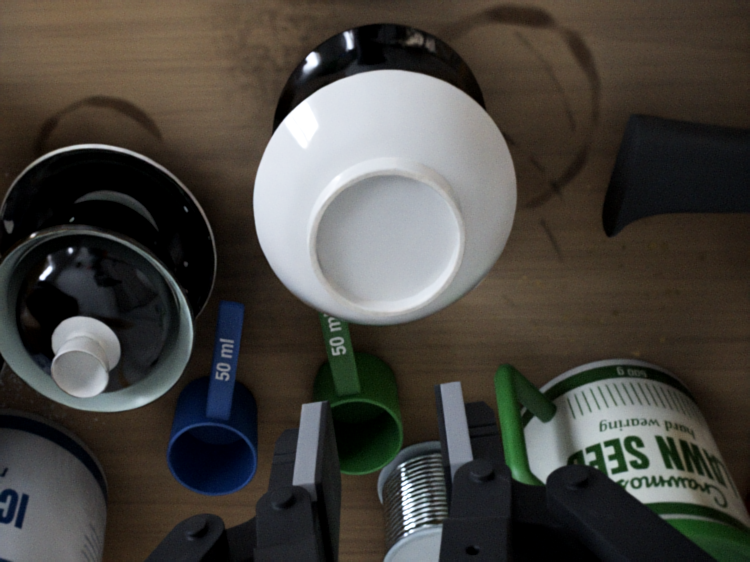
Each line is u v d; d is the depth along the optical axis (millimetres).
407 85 385
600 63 467
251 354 575
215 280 545
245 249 532
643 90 475
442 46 429
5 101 485
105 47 468
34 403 600
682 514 484
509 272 538
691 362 572
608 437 528
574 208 514
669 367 574
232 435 607
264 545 196
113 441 618
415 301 422
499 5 452
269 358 576
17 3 456
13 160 504
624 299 547
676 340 562
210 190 512
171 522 660
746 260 530
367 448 585
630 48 463
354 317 437
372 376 558
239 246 531
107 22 461
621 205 459
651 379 558
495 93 477
